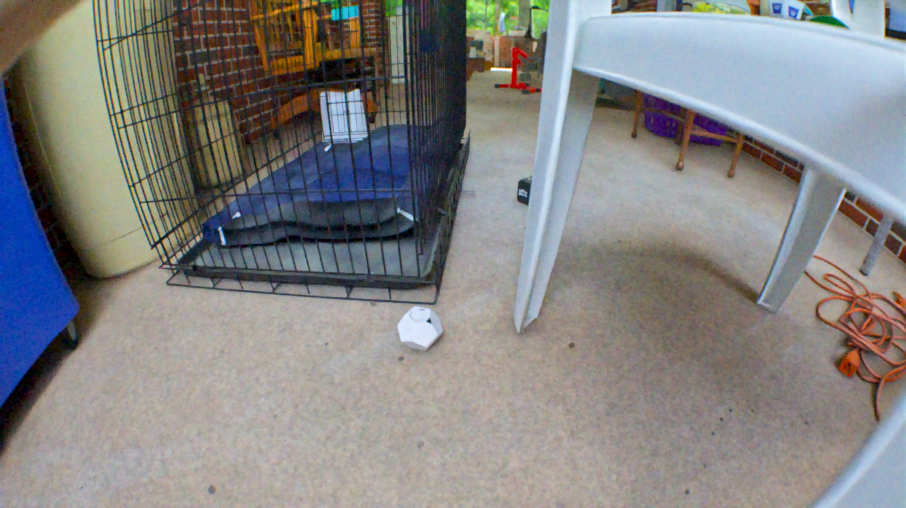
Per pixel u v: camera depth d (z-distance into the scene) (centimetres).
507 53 828.7
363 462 36.6
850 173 7.9
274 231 70.9
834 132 8.3
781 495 28.0
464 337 54.3
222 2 122.1
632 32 21.7
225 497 30.1
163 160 68.1
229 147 112.2
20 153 46.5
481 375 48.1
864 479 6.2
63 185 47.9
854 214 98.9
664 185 114.4
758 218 95.5
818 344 48.1
